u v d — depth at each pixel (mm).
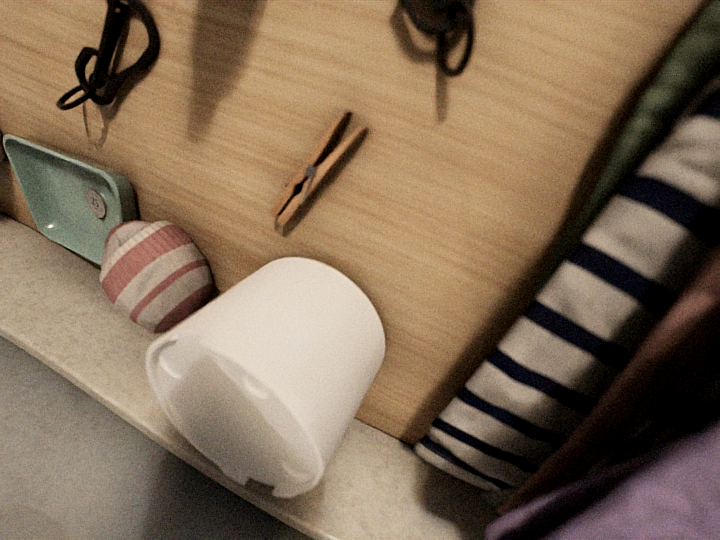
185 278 204
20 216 306
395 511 209
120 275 189
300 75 158
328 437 144
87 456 204
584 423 128
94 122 216
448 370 211
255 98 171
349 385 163
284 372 133
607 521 83
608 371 133
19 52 209
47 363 218
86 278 280
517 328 138
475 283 180
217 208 213
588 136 132
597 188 126
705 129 85
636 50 113
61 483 189
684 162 90
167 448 204
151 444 225
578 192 143
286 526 213
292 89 163
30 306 238
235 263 230
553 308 128
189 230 231
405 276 191
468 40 111
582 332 128
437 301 192
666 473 74
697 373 90
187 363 146
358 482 218
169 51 173
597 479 92
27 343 216
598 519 84
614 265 112
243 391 140
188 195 217
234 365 133
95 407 231
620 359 129
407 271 189
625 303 117
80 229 273
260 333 140
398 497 217
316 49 150
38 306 241
